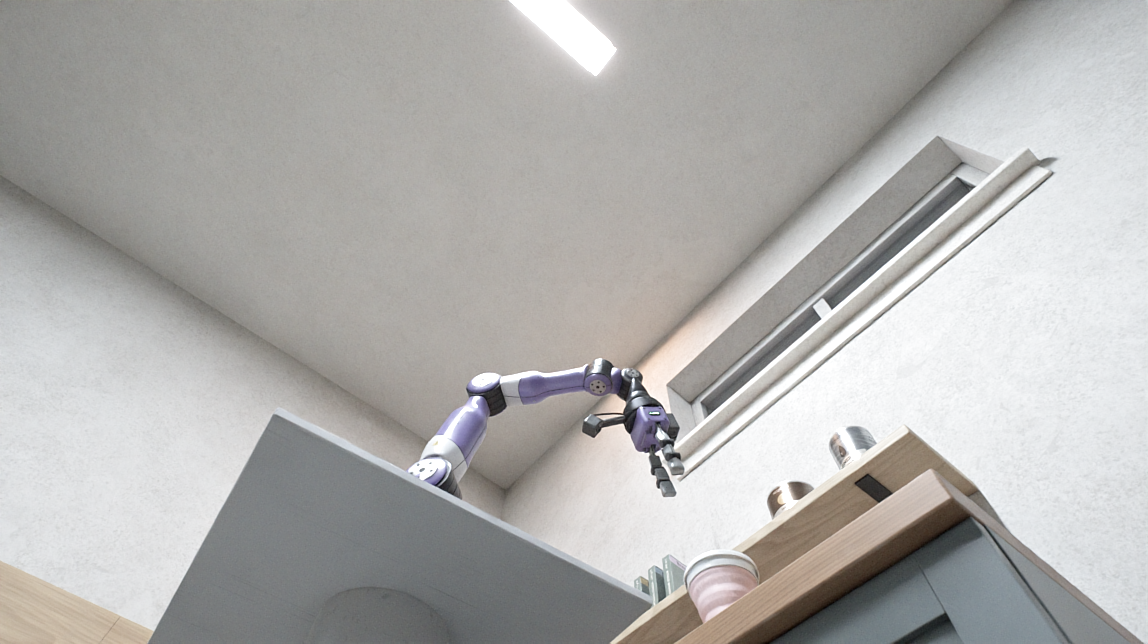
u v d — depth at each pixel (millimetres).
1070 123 1450
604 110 2173
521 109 2183
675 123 2185
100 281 2328
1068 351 1119
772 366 1737
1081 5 1678
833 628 536
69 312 2154
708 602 683
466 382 2731
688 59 2086
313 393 2634
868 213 1983
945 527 509
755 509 1528
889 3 1986
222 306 2601
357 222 2403
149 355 2242
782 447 1584
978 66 1904
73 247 2356
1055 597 482
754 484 1585
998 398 1175
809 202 2262
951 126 1829
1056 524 965
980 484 1103
